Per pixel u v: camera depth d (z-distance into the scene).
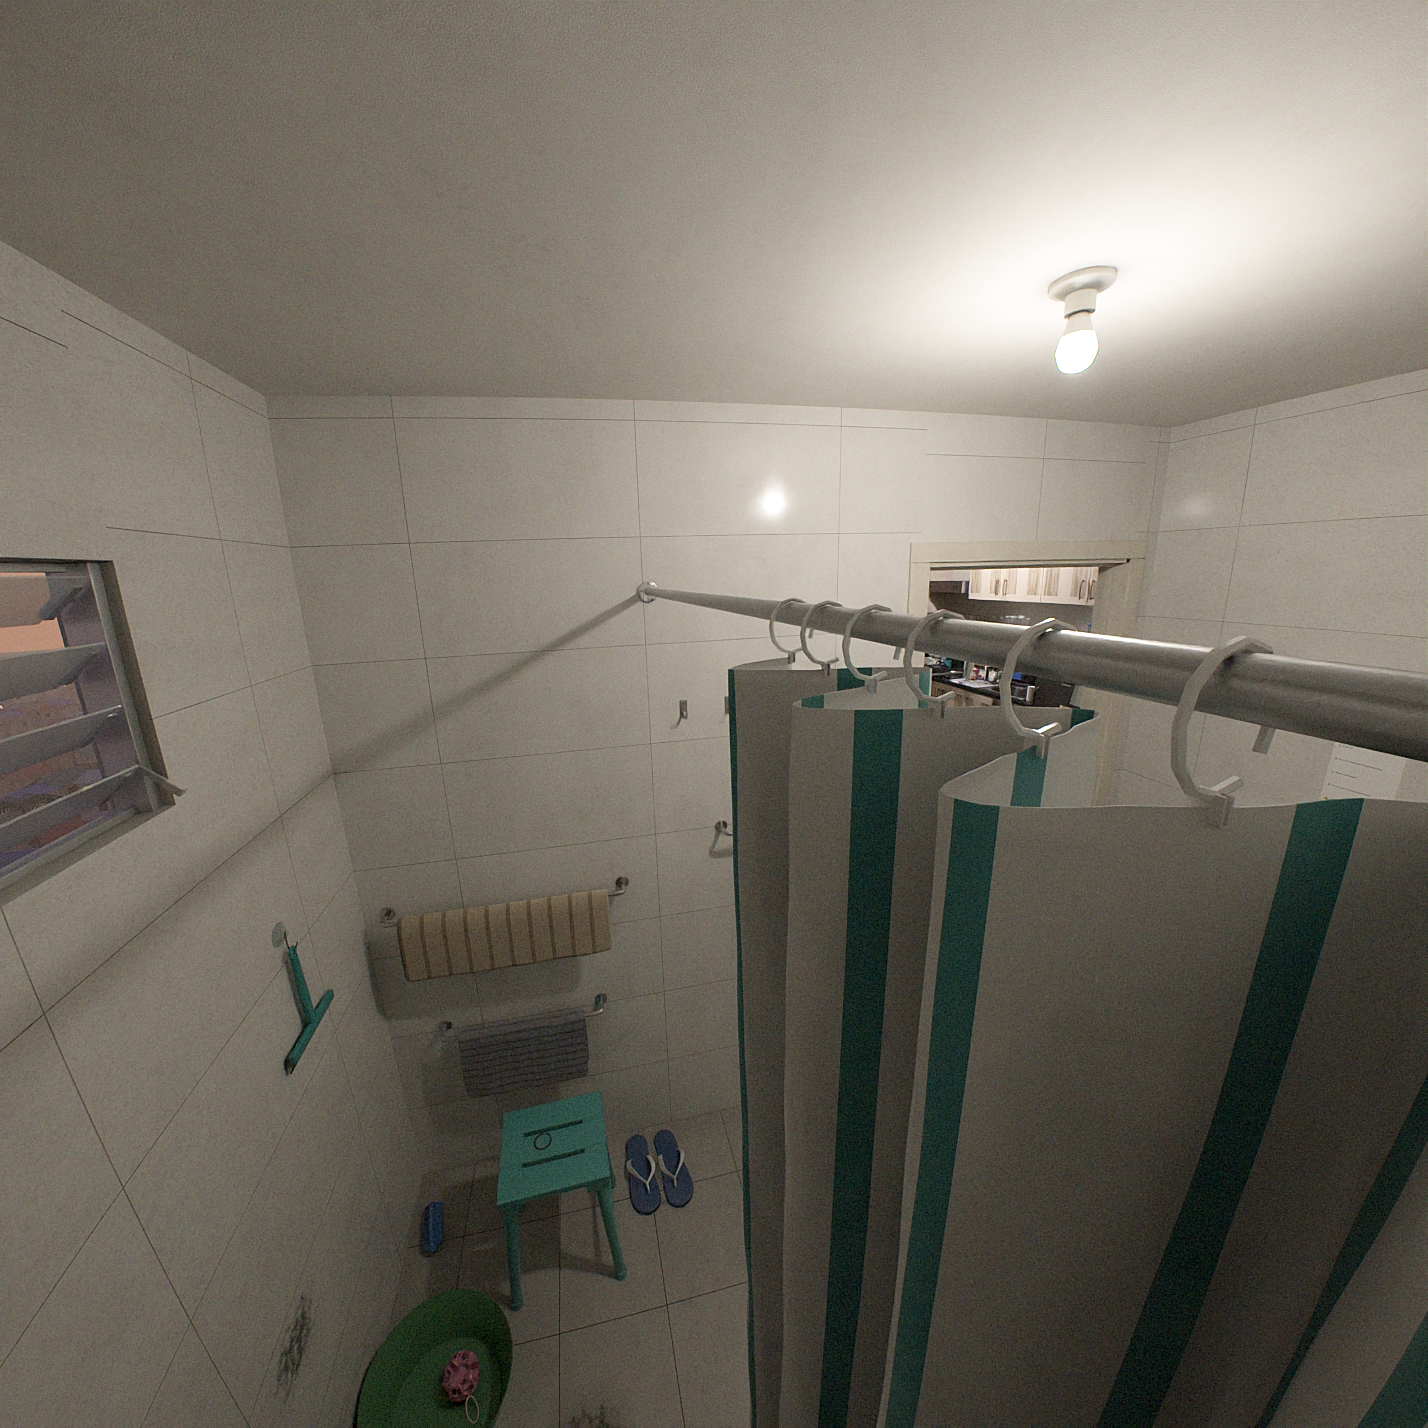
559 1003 1.701
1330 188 0.581
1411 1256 0.108
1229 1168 0.202
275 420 1.203
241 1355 0.811
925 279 0.817
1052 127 0.517
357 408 1.234
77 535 0.694
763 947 0.514
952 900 0.193
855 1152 0.390
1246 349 1.072
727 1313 1.365
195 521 0.938
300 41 0.400
